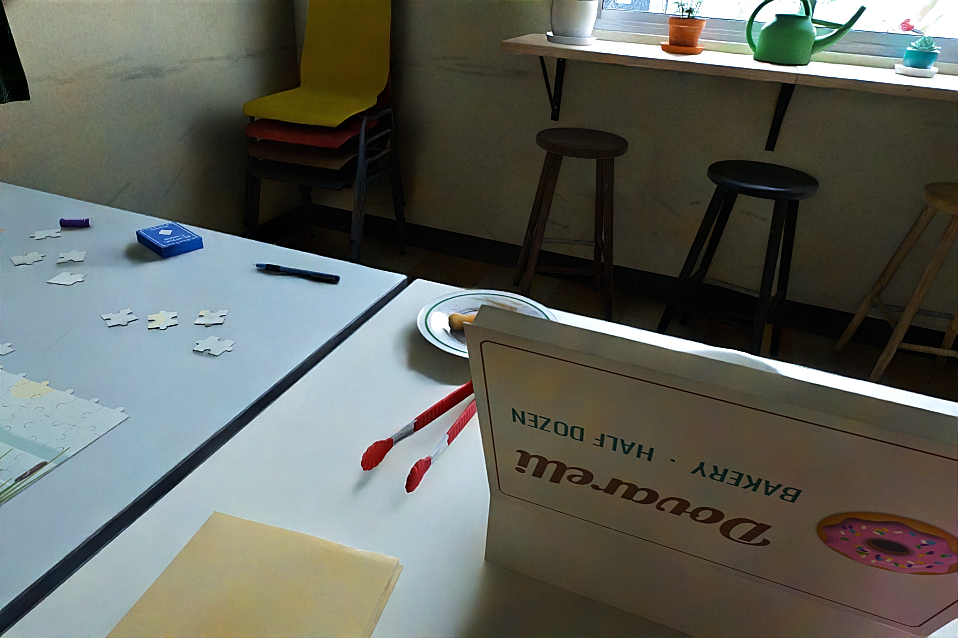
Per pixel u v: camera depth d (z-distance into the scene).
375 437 0.672
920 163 2.126
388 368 0.785
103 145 2.031
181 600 0.468
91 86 1.948
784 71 1.847
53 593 0.493
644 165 2.457
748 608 0.461
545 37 2.286
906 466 0.301
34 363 0.752
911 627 0.413
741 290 2.267
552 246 2.743
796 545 0.391
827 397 0.302
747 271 2.486
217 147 2.487
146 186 2.219
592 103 2.429
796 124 2.210
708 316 2.077
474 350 0.364
